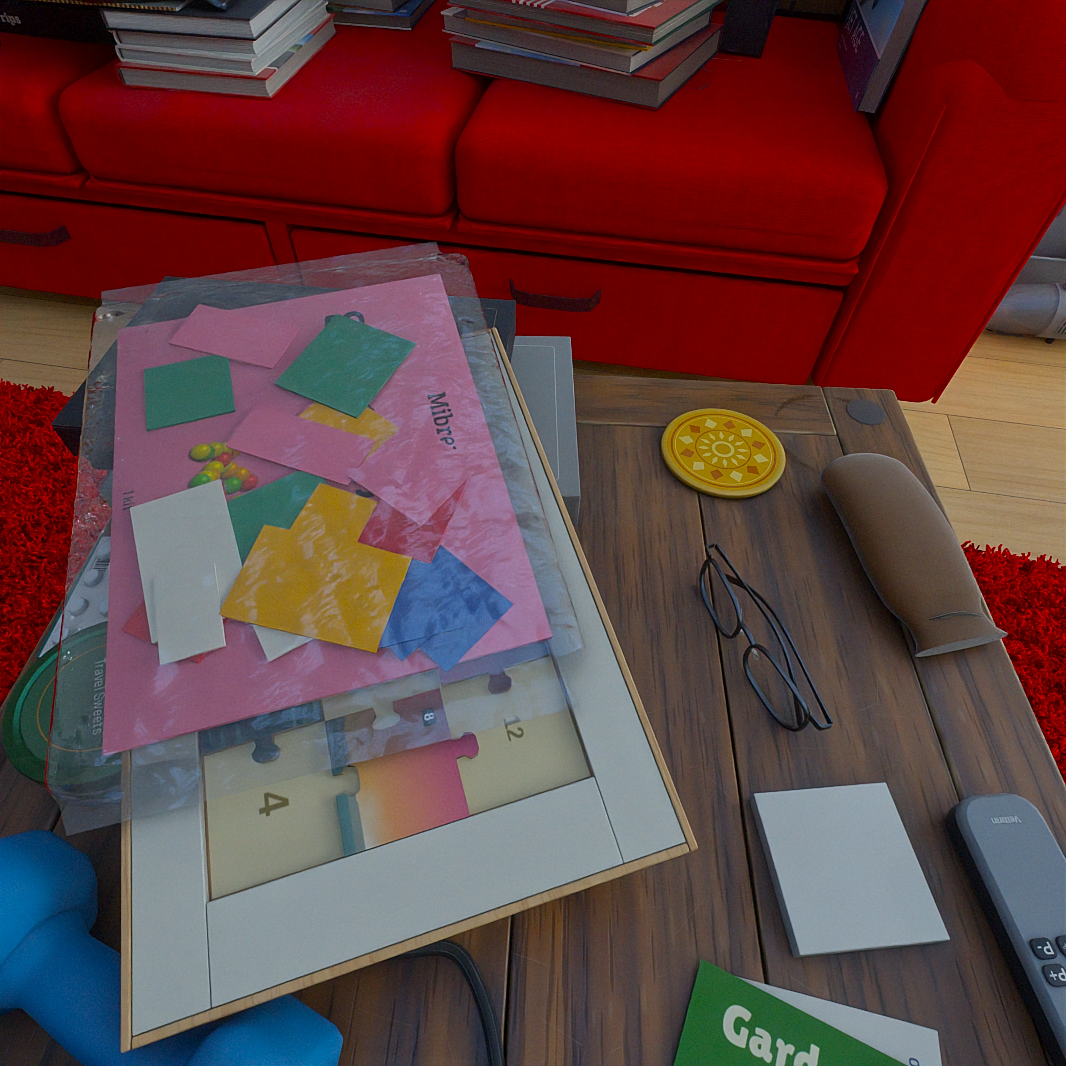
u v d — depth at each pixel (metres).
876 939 0.330
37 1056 0.305
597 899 0.348
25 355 1.291
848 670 0.432
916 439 1.203
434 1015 0.316
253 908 0.283
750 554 0.488
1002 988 0.328
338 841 0.300
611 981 0.326
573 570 0.363
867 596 0.468
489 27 1.048
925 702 0.420
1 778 0.379
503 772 0.315
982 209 0.911
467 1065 0.305
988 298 1.003
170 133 1.006
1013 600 0.971
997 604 0.950
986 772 0.393
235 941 0.277
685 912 0.345
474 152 0.957
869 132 0.985
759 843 0.367
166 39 0.969
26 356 1.289
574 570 0.363
